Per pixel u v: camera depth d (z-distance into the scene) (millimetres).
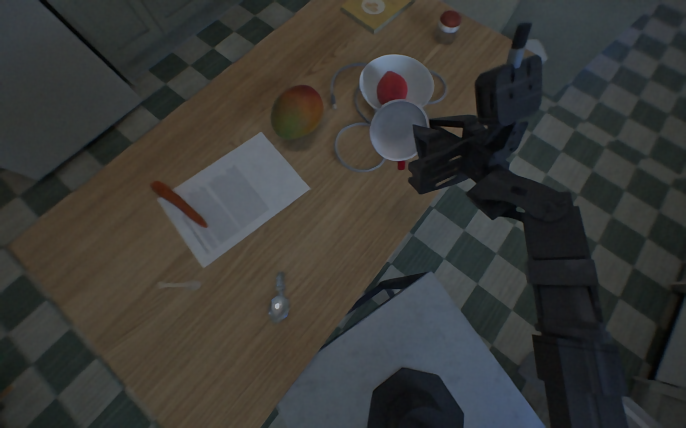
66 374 1240
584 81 1846
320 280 525
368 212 571
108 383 1232
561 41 1531
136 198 570
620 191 1590
